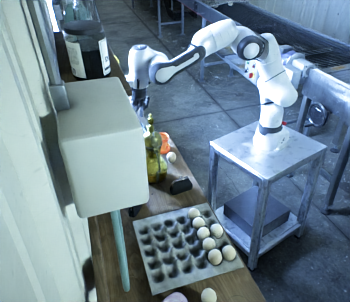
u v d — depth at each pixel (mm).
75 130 464
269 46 1501
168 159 1524
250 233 2079
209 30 1432
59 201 526
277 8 5220
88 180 489
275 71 1573
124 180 510
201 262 1101
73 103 531
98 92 563
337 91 2080
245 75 3013
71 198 620
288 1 4955
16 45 448
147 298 1017
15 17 437
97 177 491
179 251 1123
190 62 1422
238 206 2176
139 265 1108
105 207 528
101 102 533
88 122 482
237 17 3525
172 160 1522
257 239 1903
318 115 2215
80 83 593
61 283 388
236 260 1089
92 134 457
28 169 298
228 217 2221
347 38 4053
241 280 1060
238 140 1929
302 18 4734
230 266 1075
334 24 4226
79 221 659
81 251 698
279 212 2131
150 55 1463
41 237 338
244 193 2275
